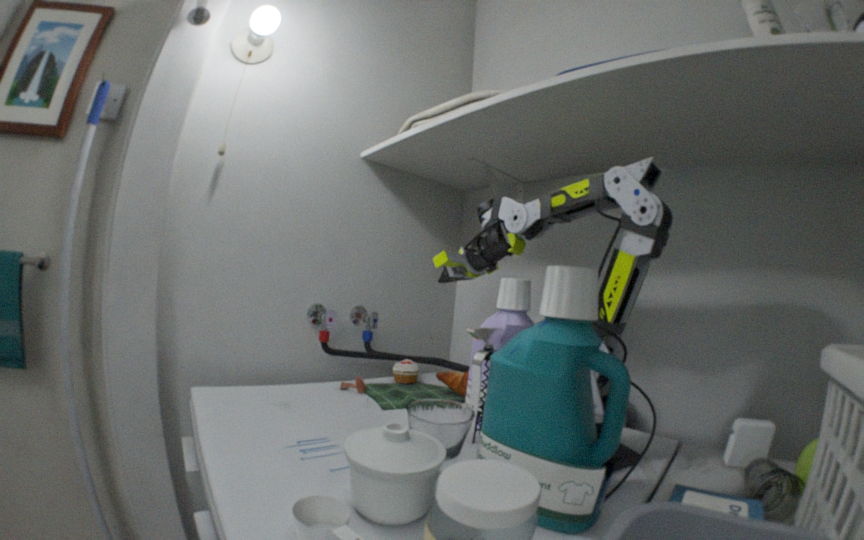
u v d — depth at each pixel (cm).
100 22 37.1
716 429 50.2
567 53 84.1
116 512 45.8
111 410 46.1
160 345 58.5
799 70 19.8
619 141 58.1
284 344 77.9
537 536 28.6
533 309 90.7
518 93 49.6
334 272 85.9
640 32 65.5
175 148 53.7
